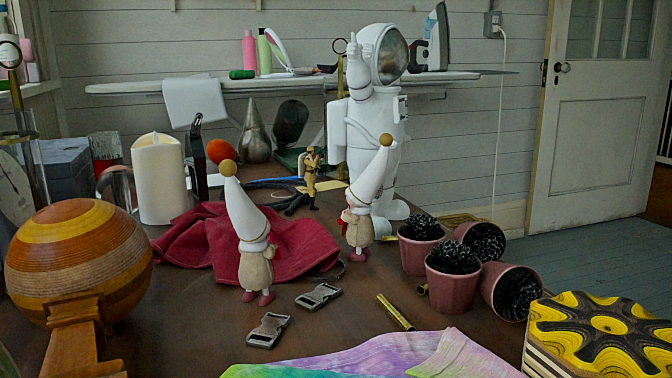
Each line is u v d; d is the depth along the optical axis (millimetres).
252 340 392
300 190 828
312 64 1877
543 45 2223
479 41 2100
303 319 431
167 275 520
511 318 411
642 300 1787
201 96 1353
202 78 1573
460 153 2244
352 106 589
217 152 952
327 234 538
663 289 1862
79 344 295
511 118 2285
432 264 443
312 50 1860
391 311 426
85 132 1669
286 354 381
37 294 347
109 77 1643
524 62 2215
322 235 540
